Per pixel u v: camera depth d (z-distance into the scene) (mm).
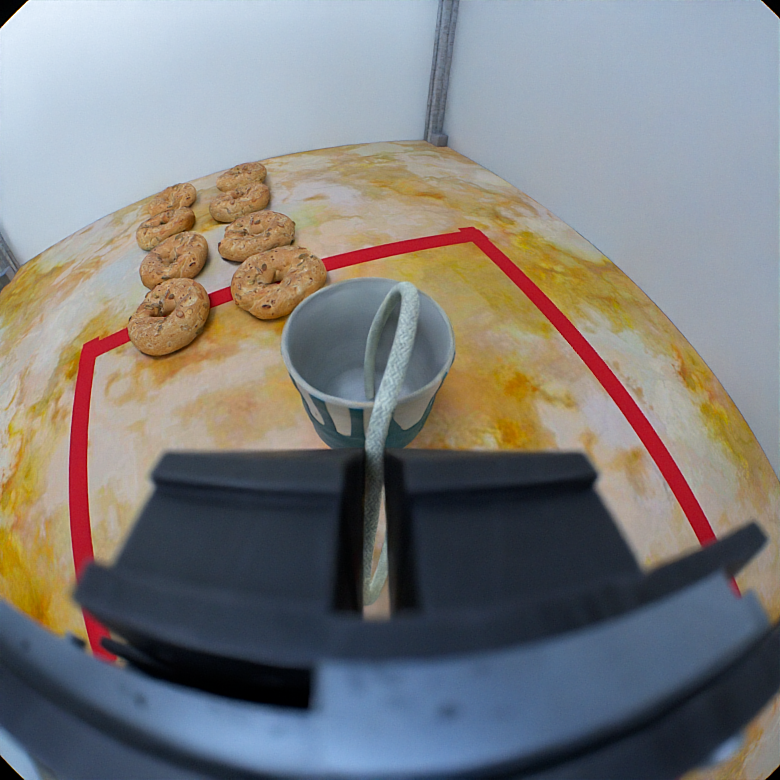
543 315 312
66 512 170
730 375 271
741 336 244
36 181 284
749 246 198
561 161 392
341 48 394
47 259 369
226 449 217
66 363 247
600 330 309
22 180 260
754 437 247
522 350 284
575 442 236
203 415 230
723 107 141
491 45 358
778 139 104
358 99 502
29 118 188
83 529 167
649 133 245
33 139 223
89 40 158
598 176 349
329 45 382
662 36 141
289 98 448
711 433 247
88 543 162
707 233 243
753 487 212
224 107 407
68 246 386
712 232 236
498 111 442
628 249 361
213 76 346
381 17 356
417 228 384
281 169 497
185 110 374
